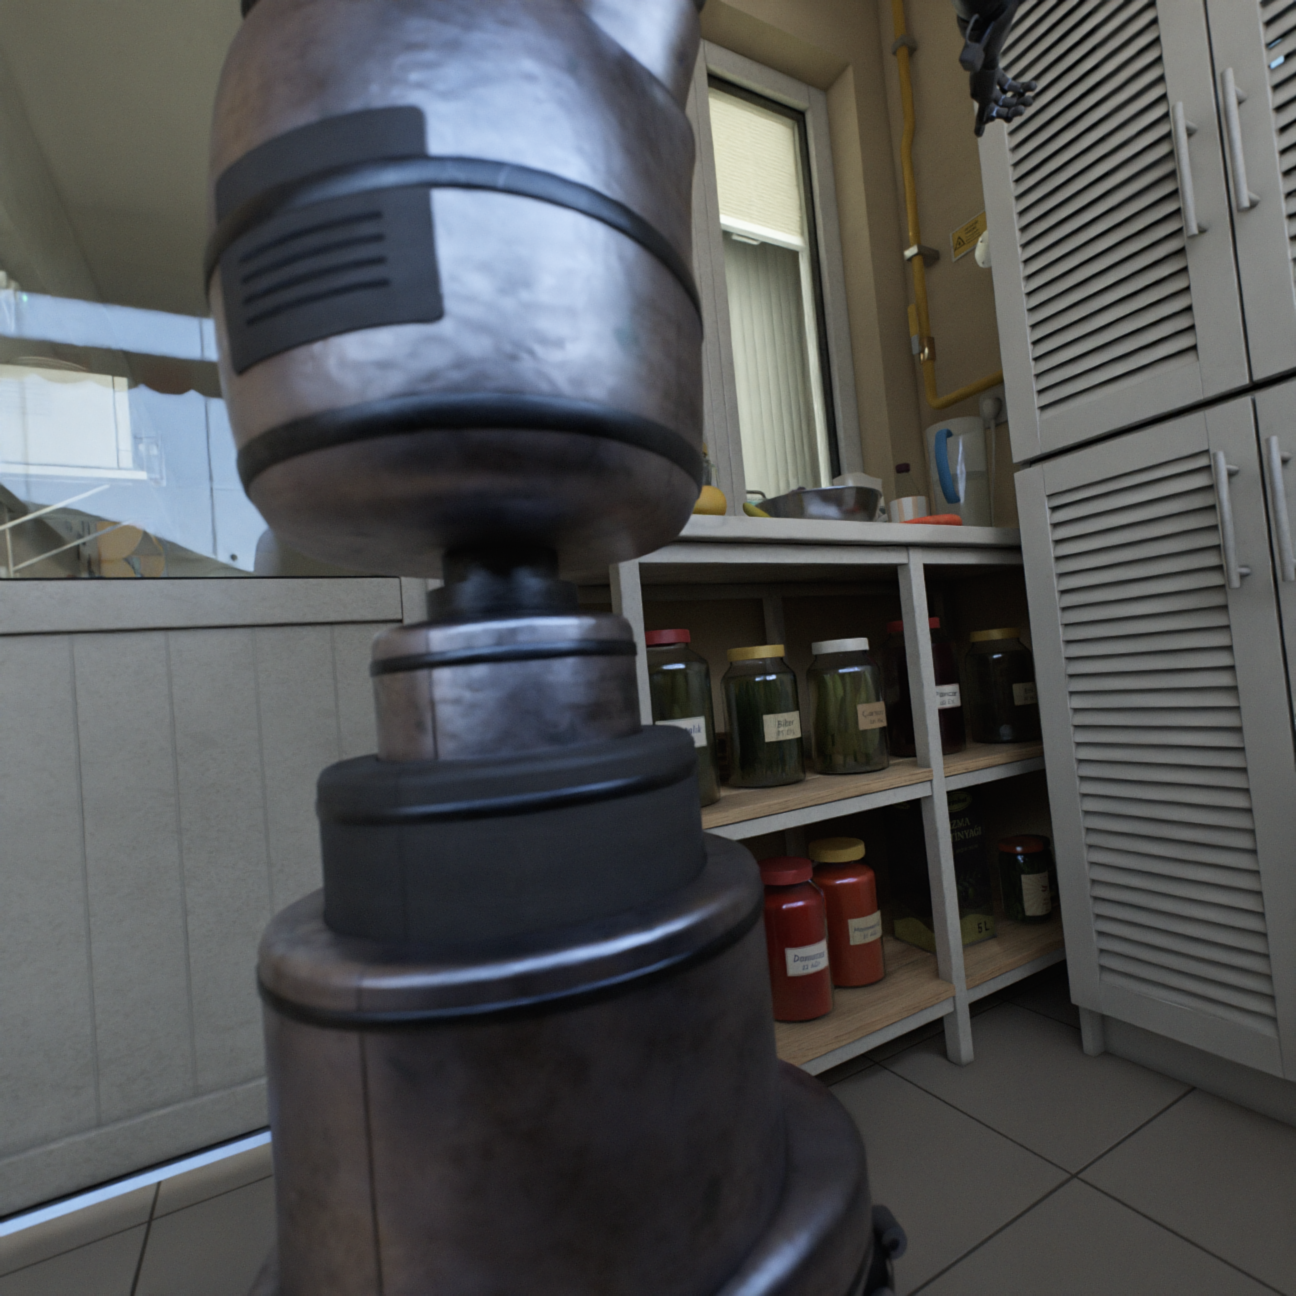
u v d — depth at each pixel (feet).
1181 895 3.241
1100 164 3.380
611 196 1.572
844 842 4.004
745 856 1.964
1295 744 2.862
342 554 1.823
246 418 1.558
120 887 3.518
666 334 1.712
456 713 1.656
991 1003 4.365
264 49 1.493
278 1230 1.573
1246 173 2.866
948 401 5.500
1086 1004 3.648
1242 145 2.872
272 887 3.835
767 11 5.519
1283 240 2.777
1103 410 3.401
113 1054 3.455
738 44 5.673
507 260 1.427
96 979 3.446
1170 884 3.289
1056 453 3.943
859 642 3.863
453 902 1.495
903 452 5.896
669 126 1.857
